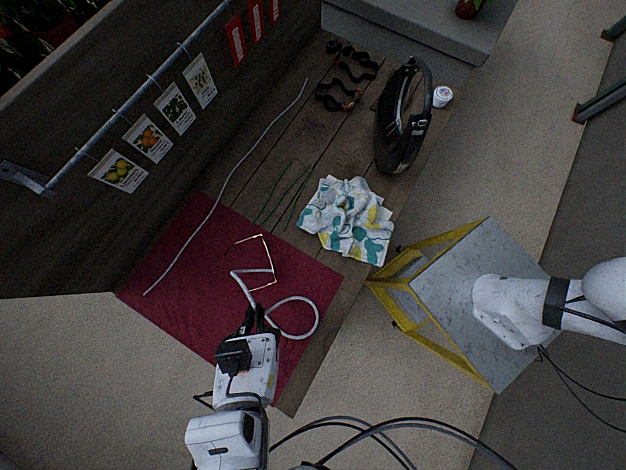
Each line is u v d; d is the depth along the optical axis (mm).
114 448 1141
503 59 1777
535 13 1902
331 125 684
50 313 1296
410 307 1013
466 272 633
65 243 408
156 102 370
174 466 1125
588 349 946
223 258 583
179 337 536
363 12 761
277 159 655
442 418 1182
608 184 1243
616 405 794
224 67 518
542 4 1928
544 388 1014
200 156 596
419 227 1436
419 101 708
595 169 1366
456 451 1148
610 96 1453
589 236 1188
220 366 289
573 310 383
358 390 1211
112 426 1164
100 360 1238
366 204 580
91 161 378
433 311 607
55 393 1198
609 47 1815
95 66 321
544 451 903
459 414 1187
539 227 1441
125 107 337
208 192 628
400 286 699
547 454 890
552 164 1553
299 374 520
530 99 1685
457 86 820
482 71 1747
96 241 459
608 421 791
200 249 588
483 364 576
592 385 877
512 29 1856
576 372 942
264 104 702
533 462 915
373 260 581
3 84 603
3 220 318
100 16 304
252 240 595
